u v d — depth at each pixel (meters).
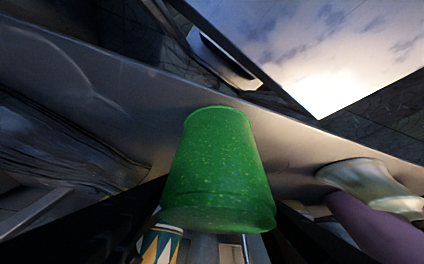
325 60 0.136
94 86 0.109
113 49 0.645
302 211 0.208
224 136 0.062
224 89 0.740
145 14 0.544
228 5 0.114
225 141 0.058
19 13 0.380
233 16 0.118
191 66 0.670
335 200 0.191
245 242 0.191
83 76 0.104
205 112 0.102
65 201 0.304
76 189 0.266
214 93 0.104
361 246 0.159
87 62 0.096
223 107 0.109
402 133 0.844
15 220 0.191
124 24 0.573
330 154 0.142
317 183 0.186
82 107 0.126
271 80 0.158
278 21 0.118
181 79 0.099
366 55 0.130
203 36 0.416
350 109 0.759
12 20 0.082
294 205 0.220
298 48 0.131
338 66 0.139
